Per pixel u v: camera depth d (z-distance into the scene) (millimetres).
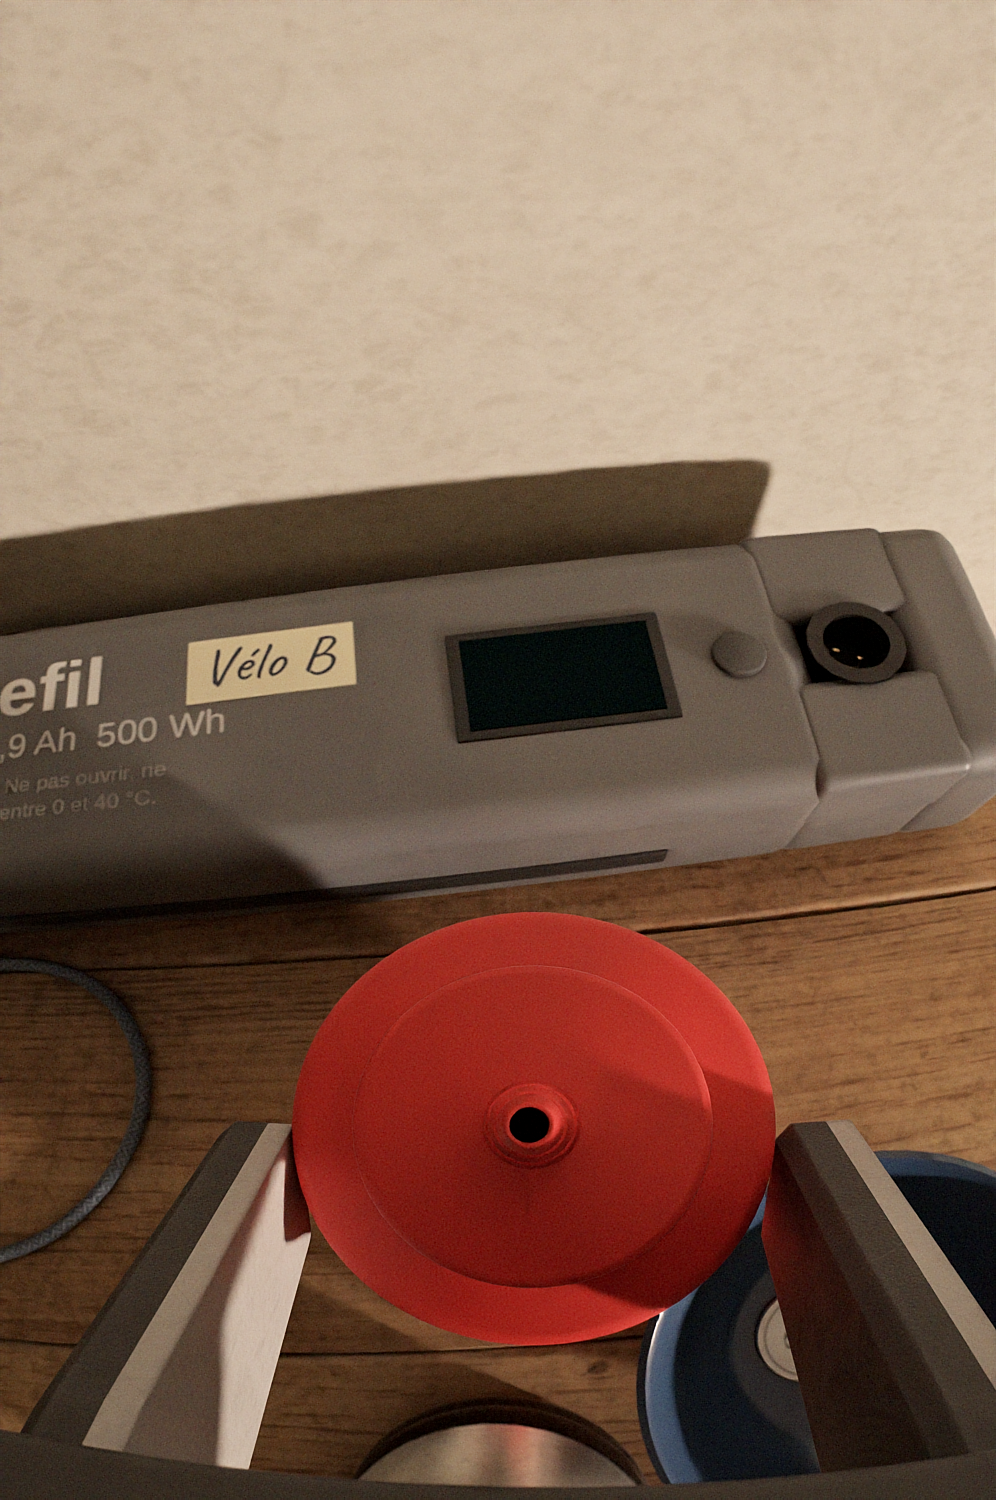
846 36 153
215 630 251
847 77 162
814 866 272
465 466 278
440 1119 91
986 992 250
